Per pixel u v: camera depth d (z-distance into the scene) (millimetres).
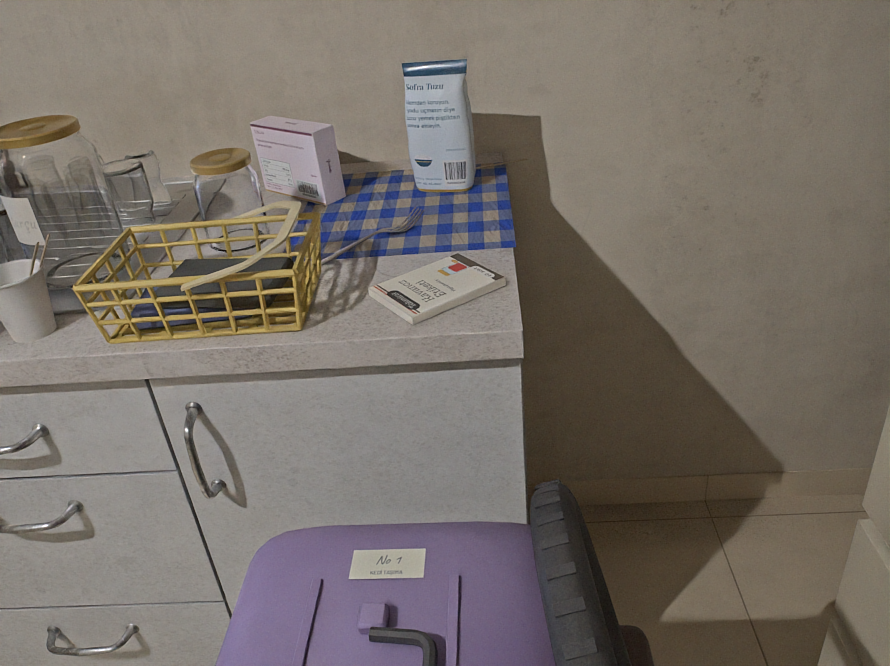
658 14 1253
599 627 451
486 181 1248
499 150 1382
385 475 983
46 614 1155
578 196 1424
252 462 979
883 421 1676
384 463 972
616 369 1626
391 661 531
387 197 1226
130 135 1390
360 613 554
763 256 1476
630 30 1267
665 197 1419
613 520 1783
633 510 1805
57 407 942
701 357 1603
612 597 1597
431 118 1152
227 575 1095
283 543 649
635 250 1478
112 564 1090
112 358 875
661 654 1473
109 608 1142
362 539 634
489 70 1309
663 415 1687
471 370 892
